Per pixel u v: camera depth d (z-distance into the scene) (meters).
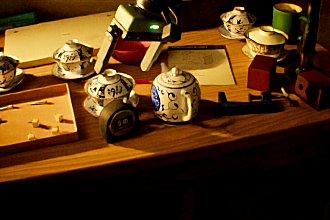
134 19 0.672
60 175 0.678
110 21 1.201
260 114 0.805
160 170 0.781
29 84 0.933
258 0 1.174
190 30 1.171
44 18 1.296
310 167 1.771
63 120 0.799
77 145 0.737
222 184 1.709
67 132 0.765
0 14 1.244
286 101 0.843
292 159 1.799
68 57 0.908
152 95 0.771
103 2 1.325
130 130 0.755
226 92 0.879
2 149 0.706
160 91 0.752
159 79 0.769
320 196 1.046
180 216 1.494
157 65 0.992
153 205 1.620
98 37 1.103
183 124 0.779
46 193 0.754
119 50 1.029
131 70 0.974
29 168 0.685
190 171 0.805
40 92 0.877
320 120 0.785
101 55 0.720
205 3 1.135
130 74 0.957
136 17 0.676
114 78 0.791
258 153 0.832
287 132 0.774
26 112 0.826
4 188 0.661
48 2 1.272
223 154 0.805
